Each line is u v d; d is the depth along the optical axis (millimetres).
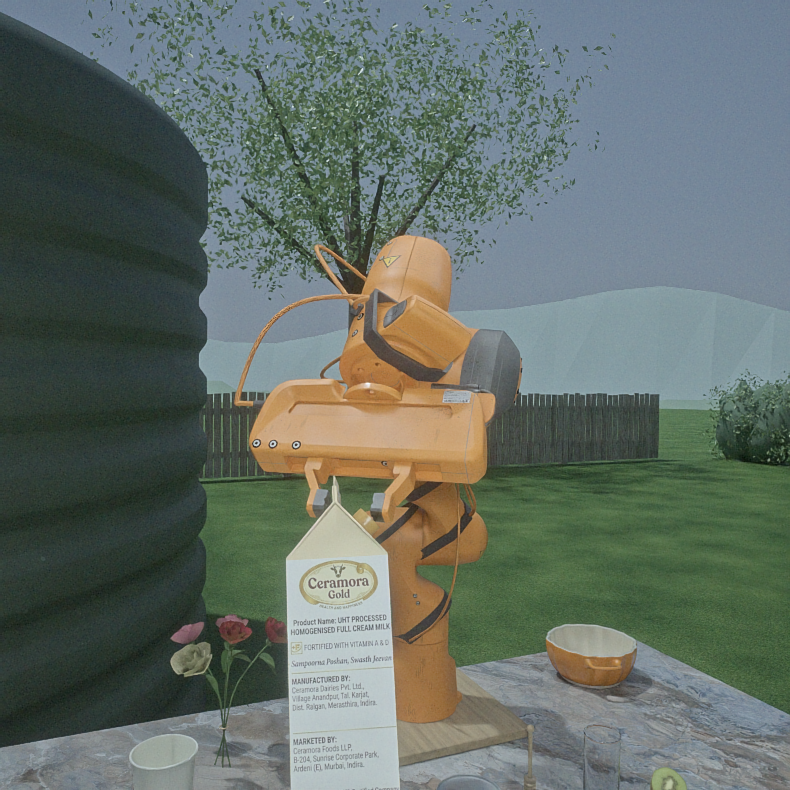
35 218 1858
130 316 2192
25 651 1888
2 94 1772
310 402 612
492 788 941
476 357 711
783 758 1223
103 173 2114
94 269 2087
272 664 1176
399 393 593
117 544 2157
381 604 487
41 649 1924
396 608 1331
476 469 548
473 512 1271
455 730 1272
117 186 2174
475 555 1323
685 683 1522
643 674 1566
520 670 1580
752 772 1178
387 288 656
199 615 2972
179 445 2553
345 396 602
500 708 1359
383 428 574
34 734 1925
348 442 571
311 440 580
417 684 1308
